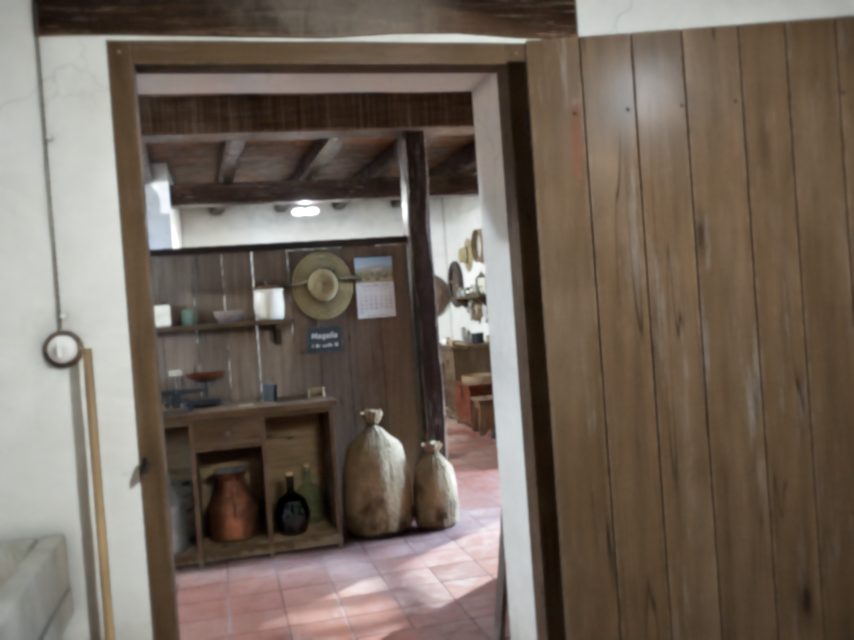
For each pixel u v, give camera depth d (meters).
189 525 4.796
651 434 2.170
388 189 8.435
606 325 2.167
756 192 2.155
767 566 2.171
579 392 2.171
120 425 2.031
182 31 2.063
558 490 2.177
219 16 2.085
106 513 2.023
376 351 5.224
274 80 2.480
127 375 2.035
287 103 5.012
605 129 2.158
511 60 2.281
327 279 5.042
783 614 2.173
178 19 2.061
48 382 1.992
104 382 2.022
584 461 2.174
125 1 2.032
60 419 1.998
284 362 5.101
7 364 1.971
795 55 2.147
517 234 2.294
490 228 2.696
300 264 5.116
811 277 2.156
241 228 10.601
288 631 3.516
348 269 5.176
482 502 5.528
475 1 2.252
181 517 4.541
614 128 2.158
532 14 2.292
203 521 4.934
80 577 2.009
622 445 2.172
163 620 2.056
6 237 1.972
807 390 2.162
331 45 2.160
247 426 4.565
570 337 2.169
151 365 2.050
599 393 2.170
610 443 2.172
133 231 2.040
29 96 1.984
